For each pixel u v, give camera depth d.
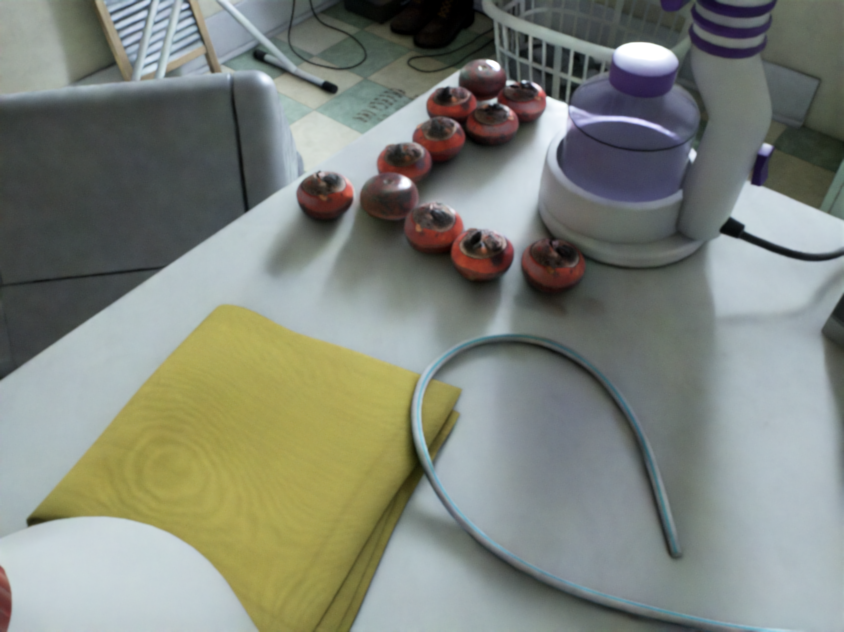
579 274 0.450
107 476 0.368
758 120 0.403
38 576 0.141
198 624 0.159
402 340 0.440
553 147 0.499
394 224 0.510
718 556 0.349
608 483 0.375
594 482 0.376
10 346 0.770
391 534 0.359
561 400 0.410
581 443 0.391
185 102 0.758
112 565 0.156
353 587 0.337
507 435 0.395
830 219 0.507
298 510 0.361
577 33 2.448
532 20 2.371
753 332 0.440
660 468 0.381
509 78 2.326
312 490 0.368
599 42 2.343
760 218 0.509
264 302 0.463
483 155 0.560
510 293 0.465
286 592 0.334
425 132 0.542
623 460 0.384
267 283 0.474
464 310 0.456
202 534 0.353
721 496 0.369
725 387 0.414
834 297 0.458
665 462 0.383
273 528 0.355
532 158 0.557
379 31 2.554
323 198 0.496
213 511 0.362
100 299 0.772
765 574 0.342
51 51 1.991
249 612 0.328
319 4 2.654
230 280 0.476
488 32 2.538
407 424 0.393
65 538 0.162
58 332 0.772
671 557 0.349
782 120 2.151
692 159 0.489
